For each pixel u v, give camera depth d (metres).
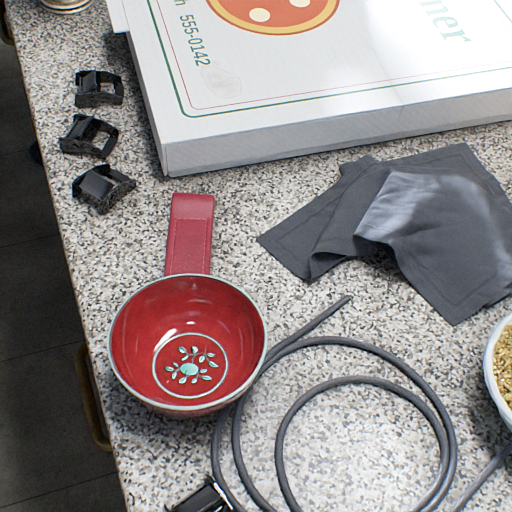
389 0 0.708
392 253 0.565
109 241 0.575
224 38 0.665
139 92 0.684
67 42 0.728
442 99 0.623
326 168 0.629
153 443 0.474
